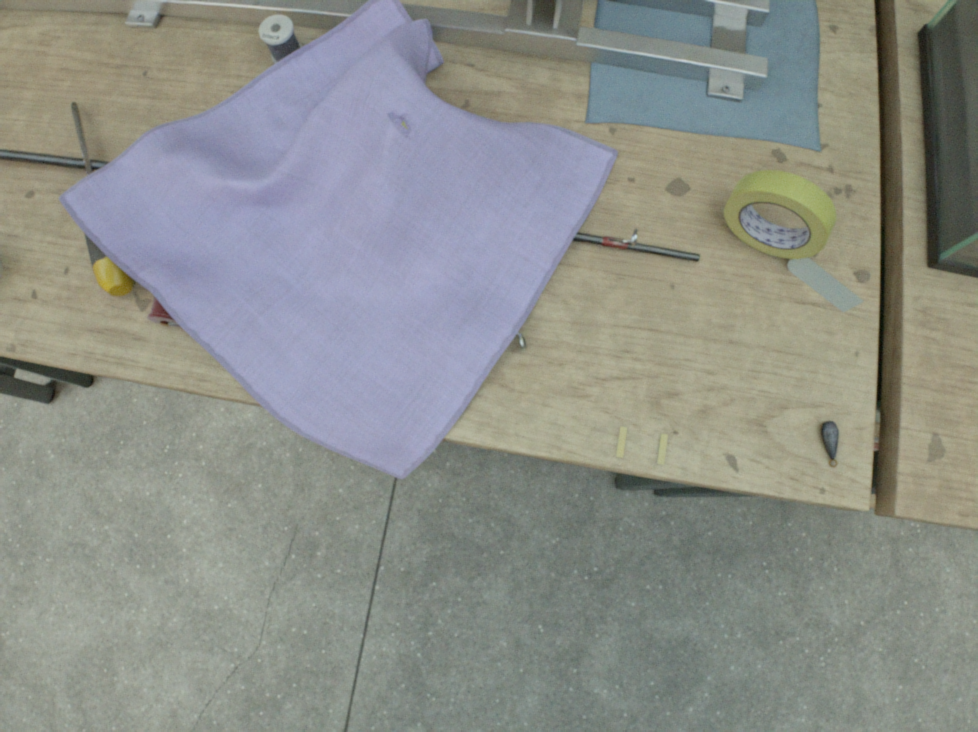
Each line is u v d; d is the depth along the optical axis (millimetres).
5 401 1262
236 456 1227
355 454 447
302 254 455
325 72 491
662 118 476
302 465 1221
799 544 1167
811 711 1099
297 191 453
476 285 443
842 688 1106
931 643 1117
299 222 462
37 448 1239
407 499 1203
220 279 448
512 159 437
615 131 475
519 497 1199
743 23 489
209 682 1134
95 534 1198
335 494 1208
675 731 1099
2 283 460
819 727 1092
